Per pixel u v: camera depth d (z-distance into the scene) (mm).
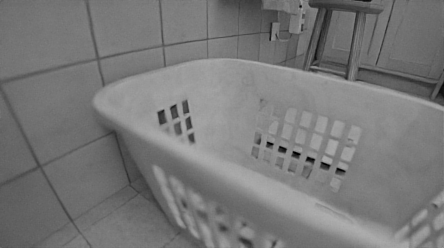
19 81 270
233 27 643
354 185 420
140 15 392
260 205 145
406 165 337
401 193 338
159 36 446
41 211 348
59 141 344
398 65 1175
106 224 409
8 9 235
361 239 112
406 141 338
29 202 327
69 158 368
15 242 323
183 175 239
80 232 389
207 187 219
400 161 347
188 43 520
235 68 508
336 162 431
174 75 442
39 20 265
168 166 252
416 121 322
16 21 245
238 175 160
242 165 581
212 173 163
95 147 407
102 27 342
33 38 267
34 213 338
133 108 377
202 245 365
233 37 660
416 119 322
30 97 288
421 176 307
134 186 508
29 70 276
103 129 410
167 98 439
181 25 483
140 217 431
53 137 334
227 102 540
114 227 405
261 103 965
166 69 423
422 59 1092
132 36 395
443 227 216
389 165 365
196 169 174
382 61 1222
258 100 500
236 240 254
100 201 453
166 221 426
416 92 1190
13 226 314
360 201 415
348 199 434
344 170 544
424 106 310
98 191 441
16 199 309
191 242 387
